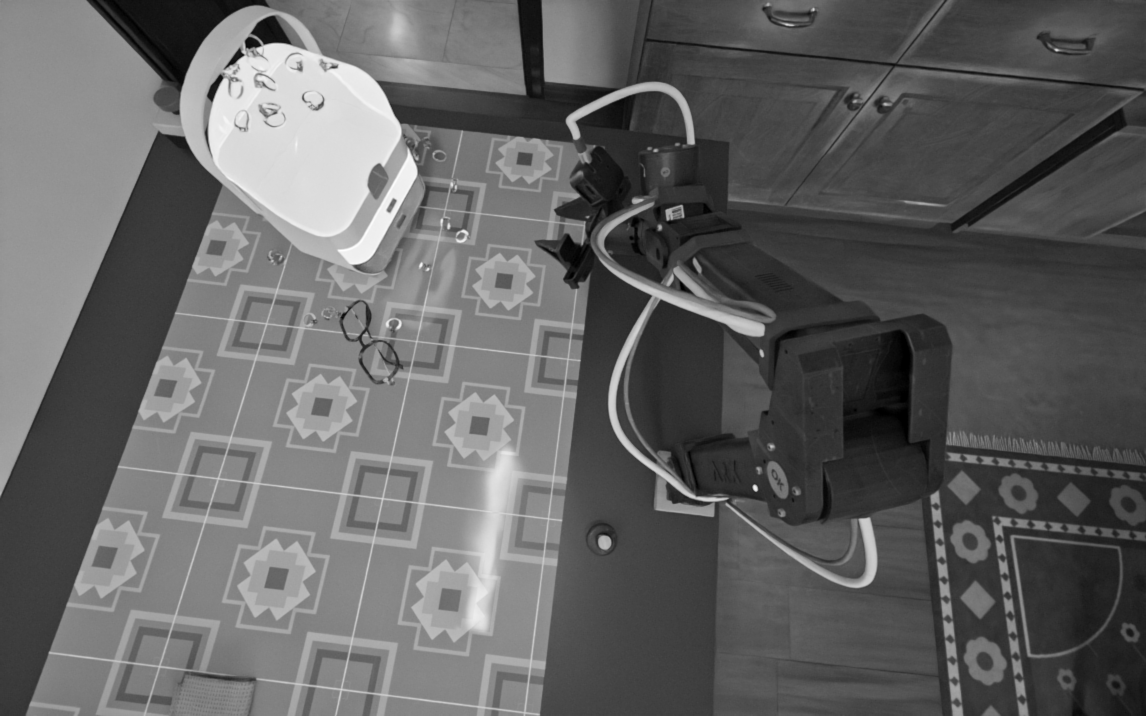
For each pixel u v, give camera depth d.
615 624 0.600
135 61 0.736
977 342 1.507
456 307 0.712
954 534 1.338
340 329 0.699
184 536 0.617
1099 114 1.090
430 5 1.844
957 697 1.229
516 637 0.593
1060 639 1.270
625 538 0.629
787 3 0.925
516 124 0.807
